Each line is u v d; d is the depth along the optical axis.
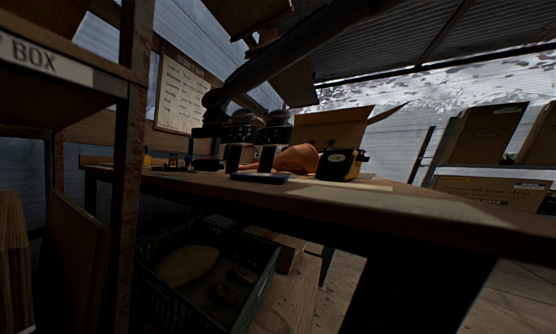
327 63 1.908
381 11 0.291
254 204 0.195
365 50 1.656
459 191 1.420
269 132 0.440
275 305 0.586
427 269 0.124
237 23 1.007
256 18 0.967
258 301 0.527
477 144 1.368
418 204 0.149
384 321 0.140
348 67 1.958
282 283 0.696
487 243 0.100
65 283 0.368
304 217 0.179
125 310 0.292
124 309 0.289
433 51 1.536
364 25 1.367
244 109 0.429
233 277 0.701
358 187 0.261
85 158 0.691
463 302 0.115
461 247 0.105
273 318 0.536
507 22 1.244
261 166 0.472
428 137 1.750
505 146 1.294
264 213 0.207
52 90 0.243
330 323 0.705
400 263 0.133
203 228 1.015
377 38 1.488
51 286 0.453
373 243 0.145
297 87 1.805
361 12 0.292
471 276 0.112
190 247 0.806
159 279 0.477
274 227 0.200
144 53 0.212
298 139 0.941
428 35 1.413
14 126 0.563
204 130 0.529
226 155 0.556
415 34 1.416
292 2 1.227
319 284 0.911
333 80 2.280
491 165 1.314
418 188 0.284
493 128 1.320
